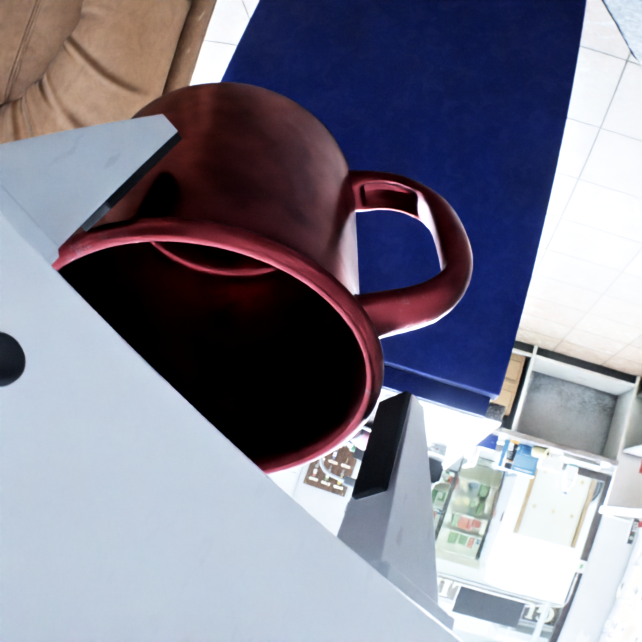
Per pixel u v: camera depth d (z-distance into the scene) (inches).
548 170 42.14
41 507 2.65
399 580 5.19
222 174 5.89
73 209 4.41
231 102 6.89
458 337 40.37
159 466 3.22
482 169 42.85
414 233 42.45
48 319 3.07
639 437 161.35
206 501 3.35
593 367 162.79
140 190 5.75
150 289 8.71
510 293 40.54
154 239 5.07
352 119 45.19
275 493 3.73
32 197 4.16
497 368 39.53
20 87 22.91
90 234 5.10
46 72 21.52
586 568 165.72
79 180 4.56
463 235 6.76
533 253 40.93
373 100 45.33
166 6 21.46
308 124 7.26
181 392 7.95
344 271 6.20
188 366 8.24
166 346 8.31
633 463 159.93
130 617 2.73
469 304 40.77
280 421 7.51
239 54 48.08
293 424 7.37
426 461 6.51
